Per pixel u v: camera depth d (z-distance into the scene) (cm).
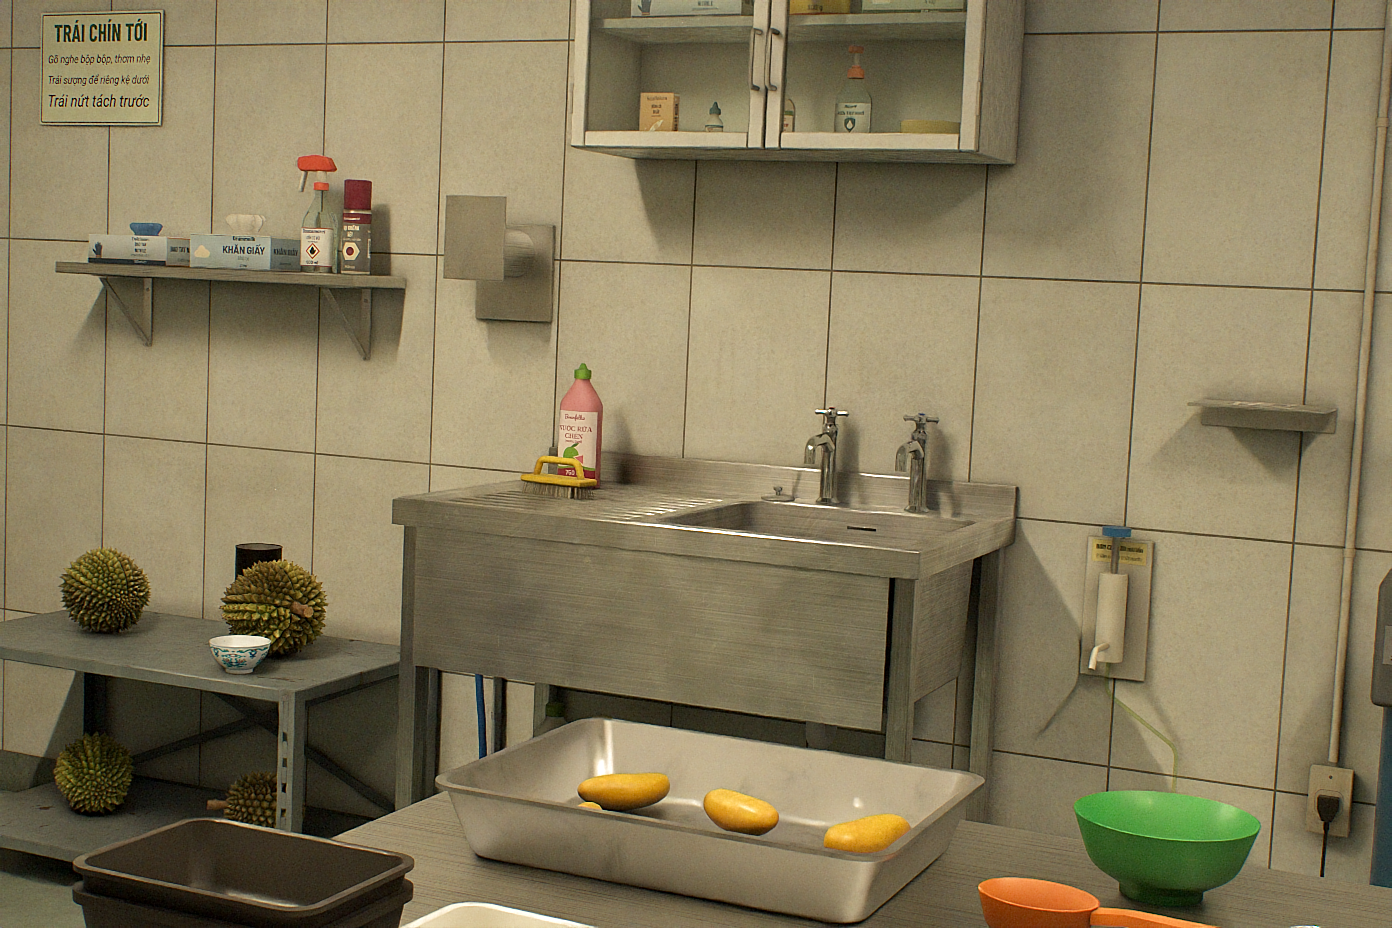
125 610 409.6
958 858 164.7
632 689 329.3
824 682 314.5
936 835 158.7
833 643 313.4
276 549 414.6
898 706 311.1
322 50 417.5
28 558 461.7
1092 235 350.8
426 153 408.3
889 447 369.6
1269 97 336.4
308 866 136.6
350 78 415.0
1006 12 341.4
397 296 413.6
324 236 405.8
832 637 313.4
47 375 455.5
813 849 142.9
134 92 438.4
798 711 316.7
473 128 403.2
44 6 448.7
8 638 404.3
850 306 371.1
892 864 147.2
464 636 342.6
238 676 376.8
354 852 135.1
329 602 426.1
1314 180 334.2
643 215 388.1
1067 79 350.9
